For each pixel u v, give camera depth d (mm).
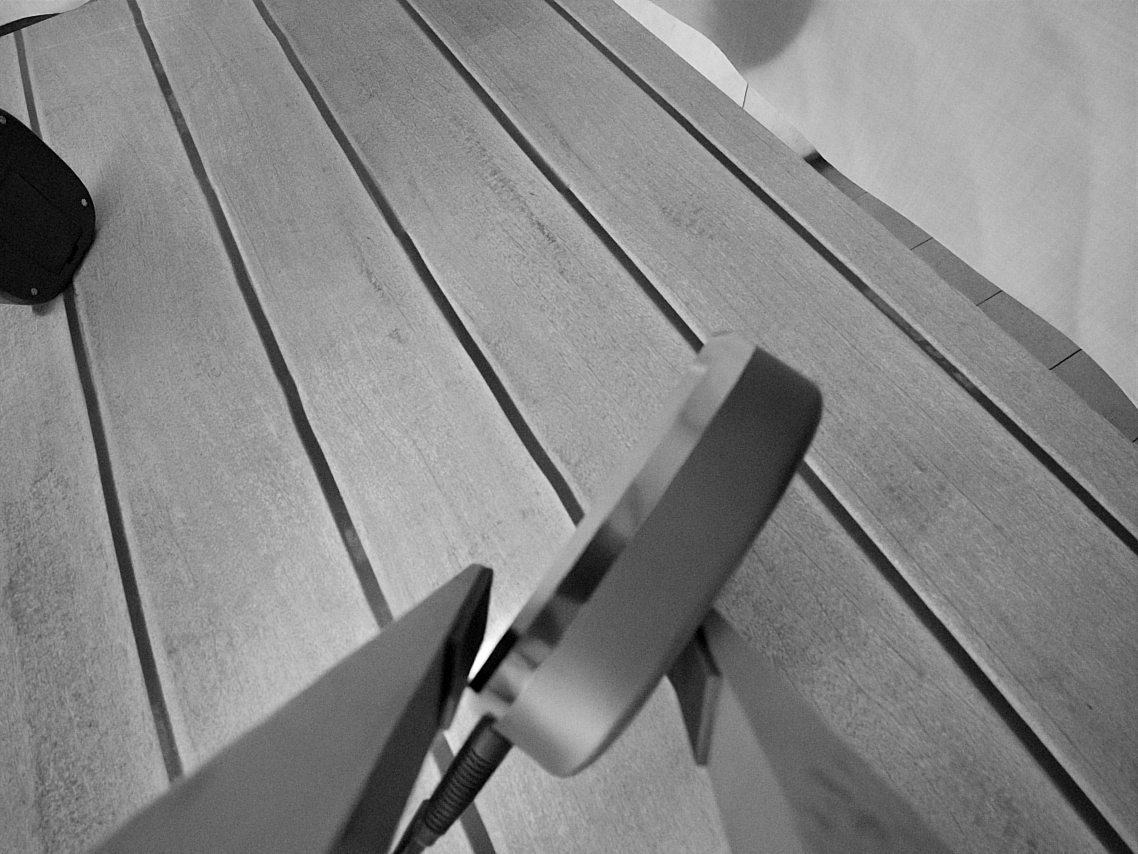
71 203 342
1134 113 213
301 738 59
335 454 282
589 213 342
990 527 246
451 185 360
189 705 235
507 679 91
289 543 264
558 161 363
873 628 231
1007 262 288
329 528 265
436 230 344
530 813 211
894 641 229
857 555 244
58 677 244
